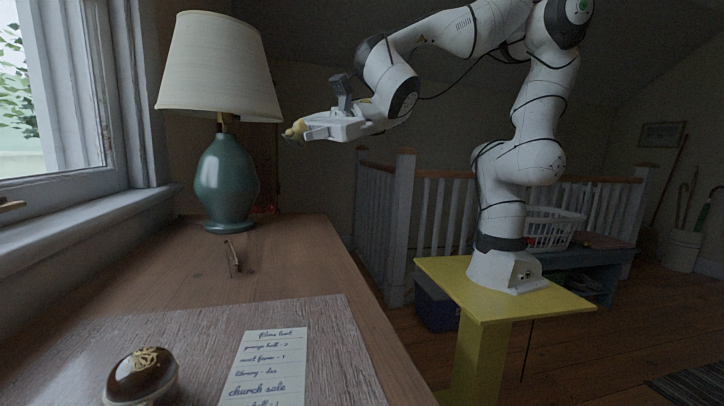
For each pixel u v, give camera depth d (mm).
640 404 1190
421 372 1291
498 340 771
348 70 2399
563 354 1467
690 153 2776
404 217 1679
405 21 2101
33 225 383
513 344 1520
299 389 263
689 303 2094
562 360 1423
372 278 2187
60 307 365
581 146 3366
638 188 2297
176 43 564
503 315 603
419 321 1674
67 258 414
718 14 2425
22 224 384
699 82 2715
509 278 699
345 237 2717
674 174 2890
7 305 324
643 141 3131
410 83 583
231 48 573
